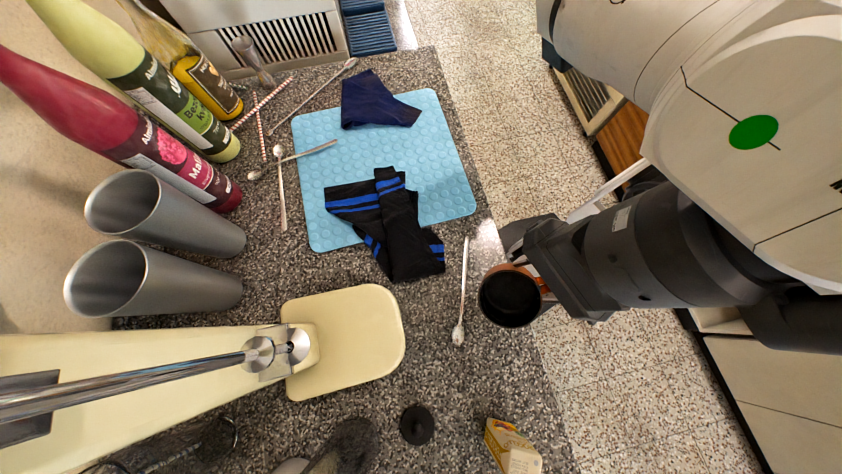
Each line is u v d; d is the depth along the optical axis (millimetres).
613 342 1263
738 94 97
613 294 187
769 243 97
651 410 1179
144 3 559
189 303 340
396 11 811
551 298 299
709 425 1163
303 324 356
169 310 323
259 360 160
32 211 314
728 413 1176
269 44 651
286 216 479
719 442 1144
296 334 208
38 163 330
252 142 526
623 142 1322
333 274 448
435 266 440
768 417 1000
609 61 163
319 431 380
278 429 381
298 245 463
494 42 1844
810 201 87
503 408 390
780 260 96
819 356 832
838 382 805
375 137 525
